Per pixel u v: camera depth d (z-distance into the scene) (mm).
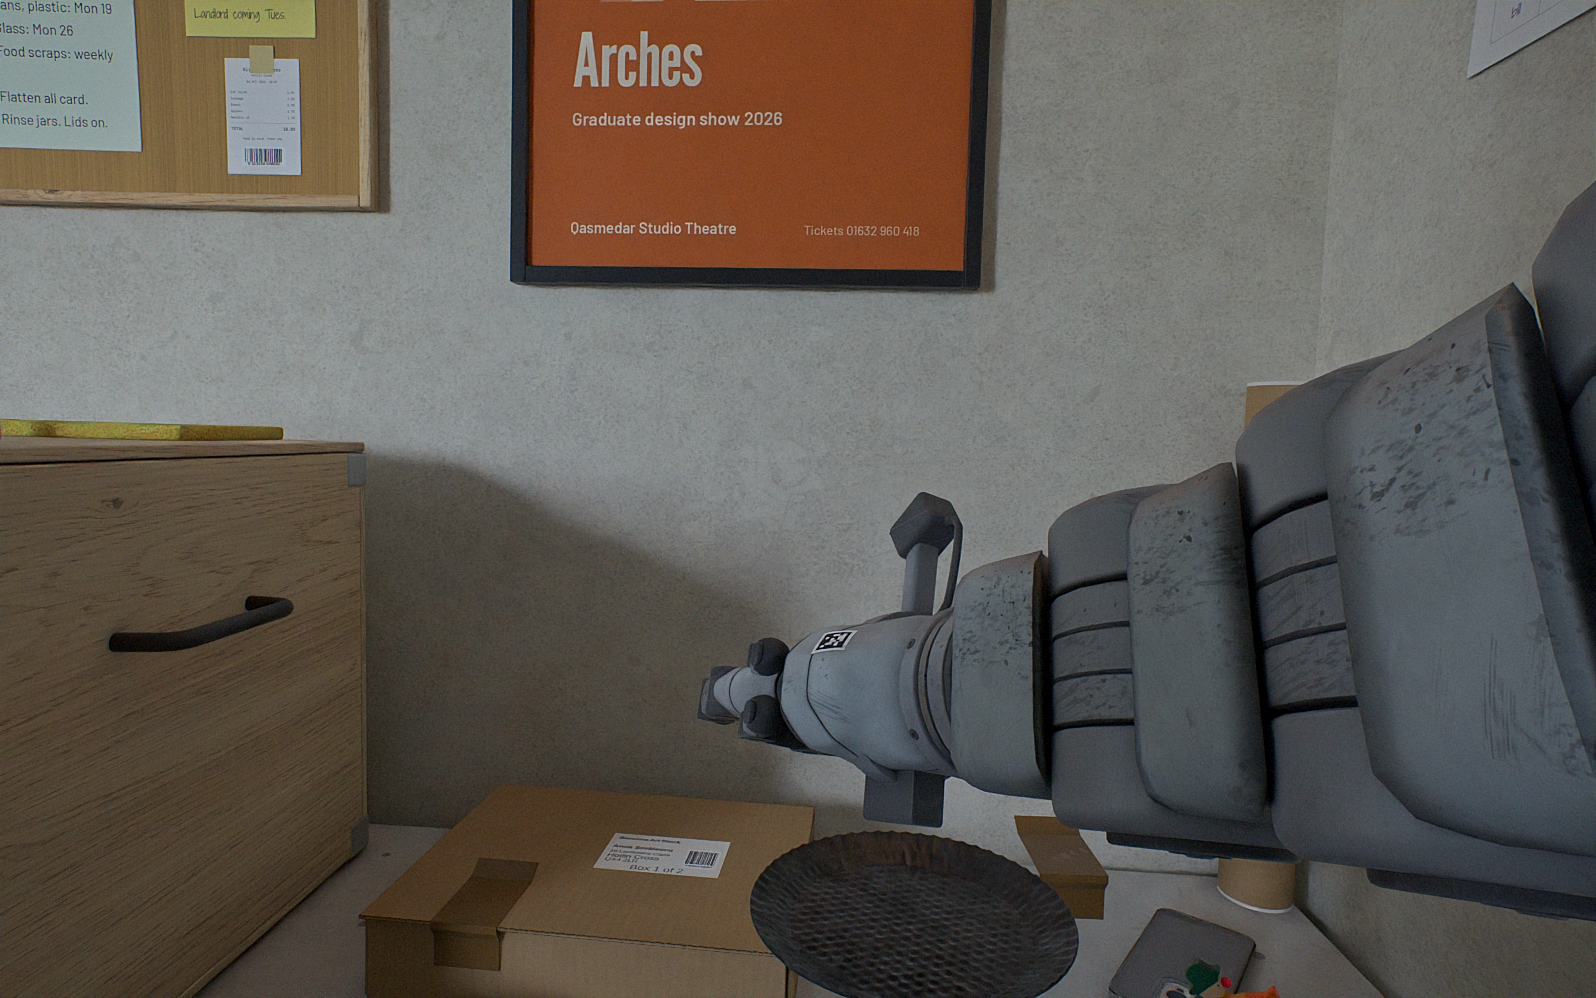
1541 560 111
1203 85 794
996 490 831
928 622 300
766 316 837
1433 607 125
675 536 858
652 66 818
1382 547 135
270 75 845
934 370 829
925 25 798
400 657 887
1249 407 760
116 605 526
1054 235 813
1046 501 829
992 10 804
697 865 684
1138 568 201
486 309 857
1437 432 127
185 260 878
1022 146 810
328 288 868
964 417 829
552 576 870
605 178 828
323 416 877
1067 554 234
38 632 476
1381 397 140
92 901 519
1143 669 193
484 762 887
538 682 878
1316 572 155
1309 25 785
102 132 862
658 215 827
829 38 805
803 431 842
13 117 867
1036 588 244
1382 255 709
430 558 878
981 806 852
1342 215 768
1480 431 120
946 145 803
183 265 878
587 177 830
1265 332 804
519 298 854
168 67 854
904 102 803
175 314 882
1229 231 801
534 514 867
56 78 861
